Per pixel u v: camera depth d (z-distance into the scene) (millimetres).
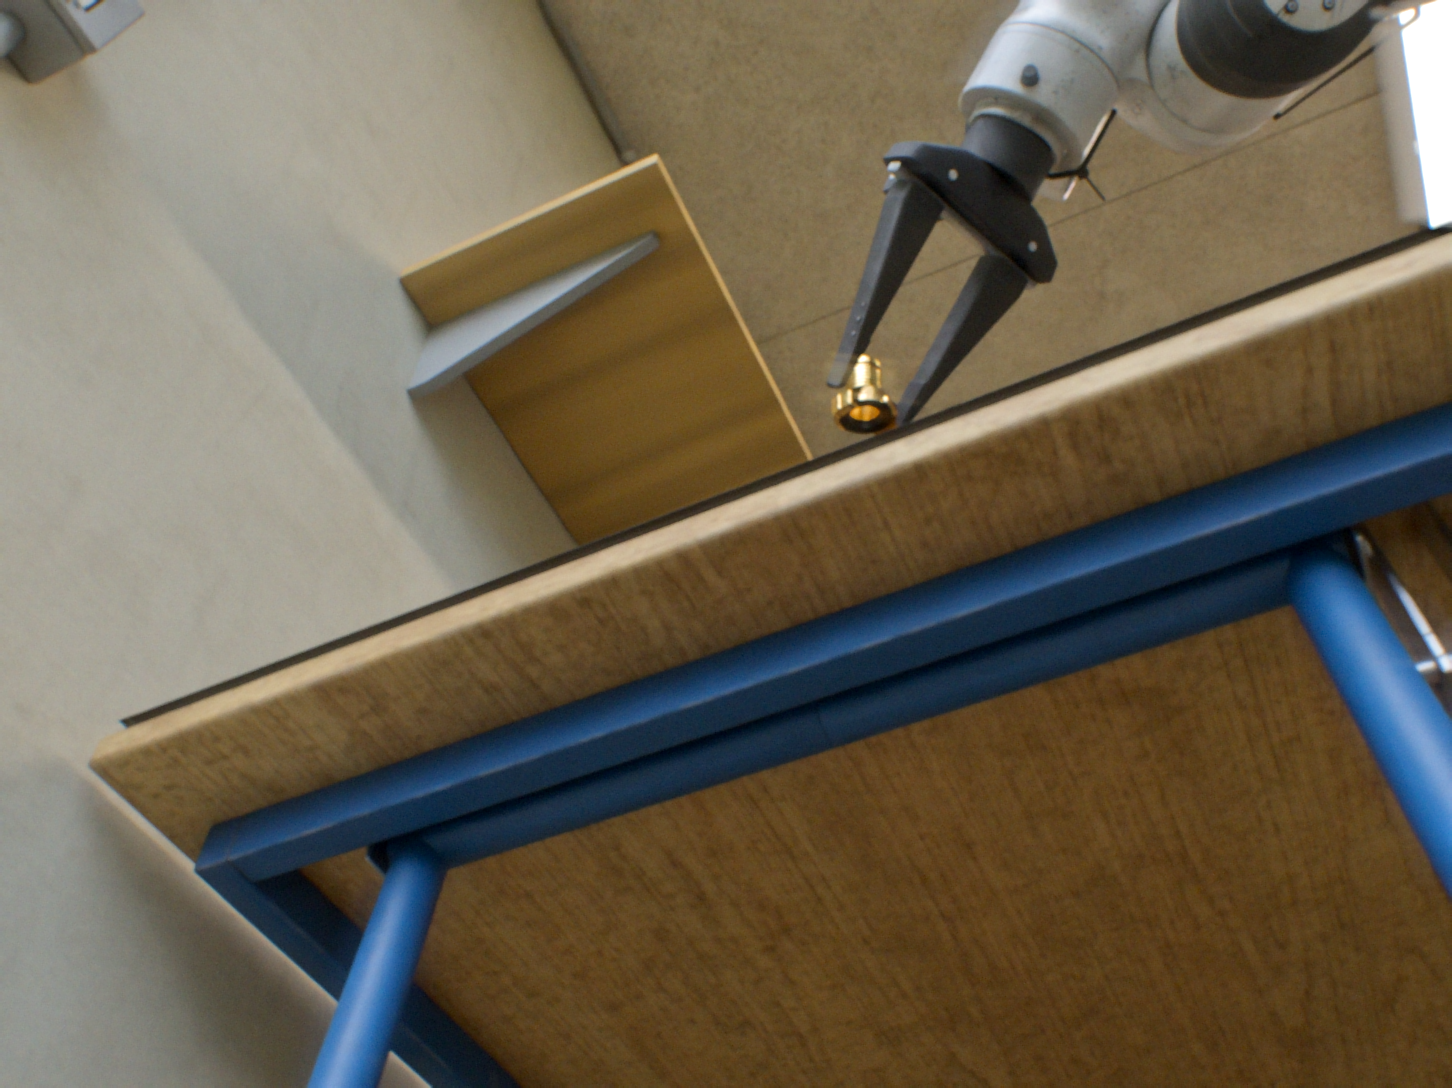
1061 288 2245
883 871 694
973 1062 804
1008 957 740
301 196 1069
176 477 804
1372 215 2165
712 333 1216
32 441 703
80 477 727
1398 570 571
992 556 567
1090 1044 792
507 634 594
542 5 1922
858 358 807
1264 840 679
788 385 2361
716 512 571
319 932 690
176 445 814
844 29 1986
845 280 2236
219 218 945
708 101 2052
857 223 2174
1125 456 535
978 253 2206
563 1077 815
